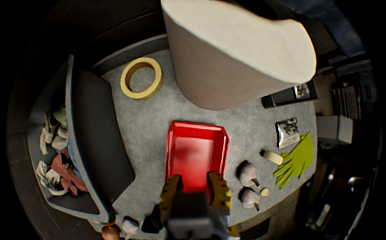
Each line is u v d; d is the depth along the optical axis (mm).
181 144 251
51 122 134
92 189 99
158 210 234
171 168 216
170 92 249
